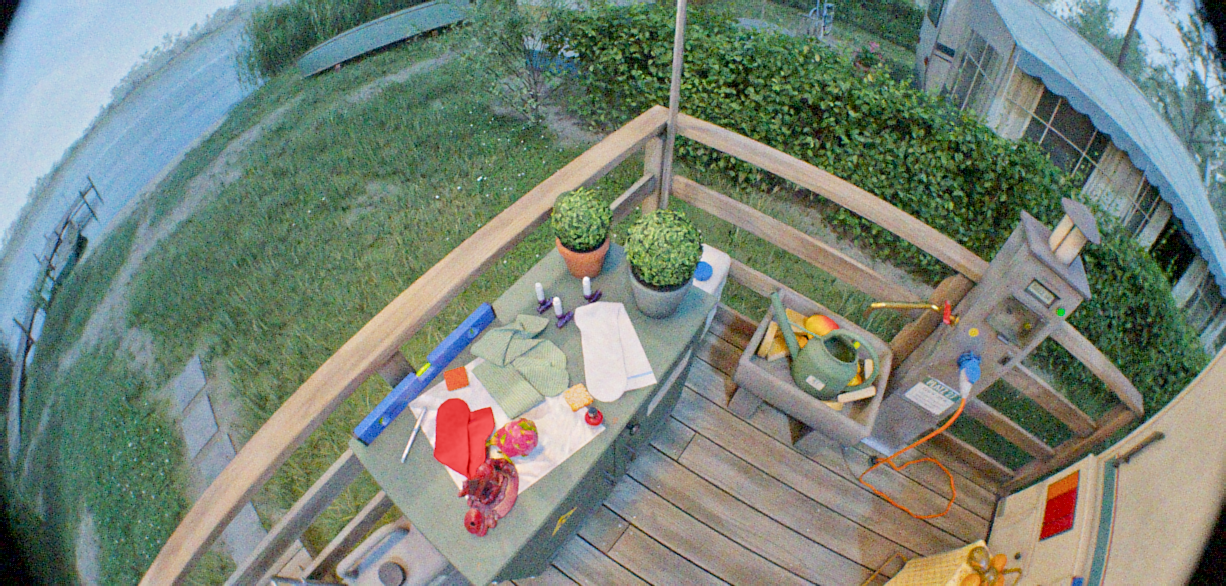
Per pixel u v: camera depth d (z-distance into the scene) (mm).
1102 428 640
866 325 2339
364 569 767
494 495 686
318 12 7627
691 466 1435
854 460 1394
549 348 927
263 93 6317
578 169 1103
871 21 7437
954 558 752
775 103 2463
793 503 1311
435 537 649
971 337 860
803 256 1320
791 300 1439
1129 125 1161
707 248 1485
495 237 938
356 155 3697
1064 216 562
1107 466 546
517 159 3518
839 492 1316
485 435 787
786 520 1270
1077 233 507
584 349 928
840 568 1116
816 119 2541
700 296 1025
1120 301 1310
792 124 2780
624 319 979
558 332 960
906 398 1164
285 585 1086
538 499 714
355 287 2559
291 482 1688
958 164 2024
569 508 869
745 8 7833
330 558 856
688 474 1415
